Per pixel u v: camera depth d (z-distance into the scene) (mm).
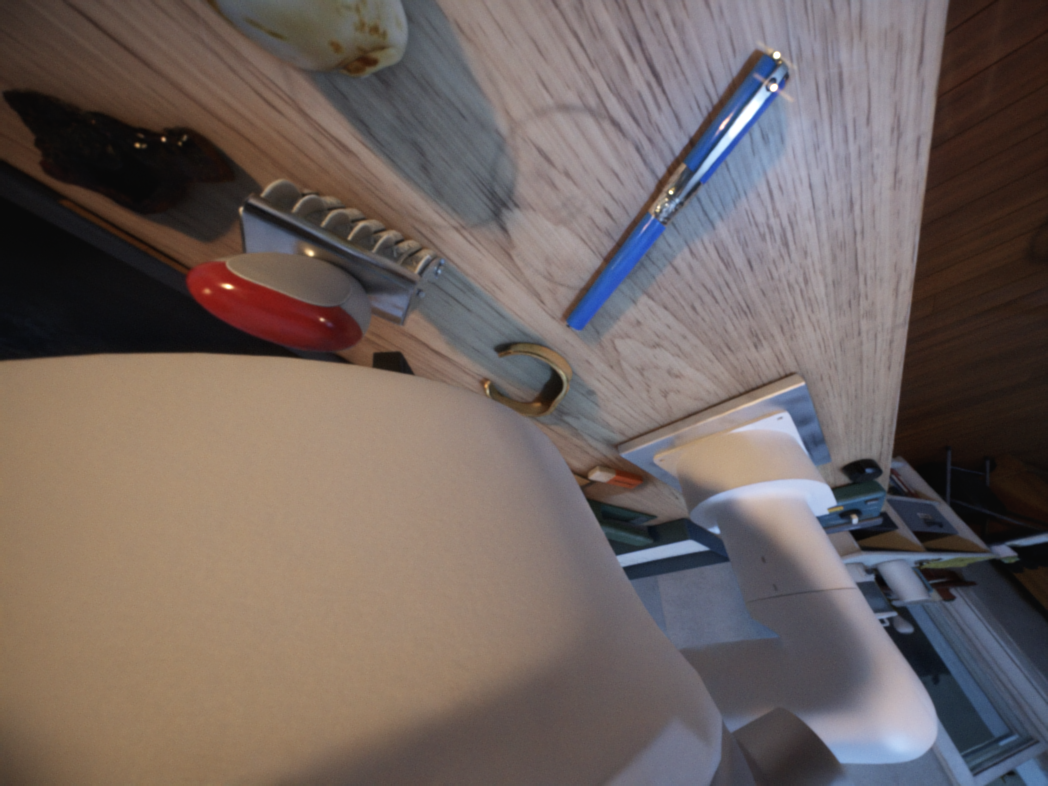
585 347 210
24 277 140
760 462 257
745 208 150
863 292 194
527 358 214
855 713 170
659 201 138
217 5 78
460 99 112
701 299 188
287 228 100
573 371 228
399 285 118
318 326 92
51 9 90
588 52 106
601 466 350
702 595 1150
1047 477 1909
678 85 114
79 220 126
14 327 158
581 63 108
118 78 102
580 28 102
